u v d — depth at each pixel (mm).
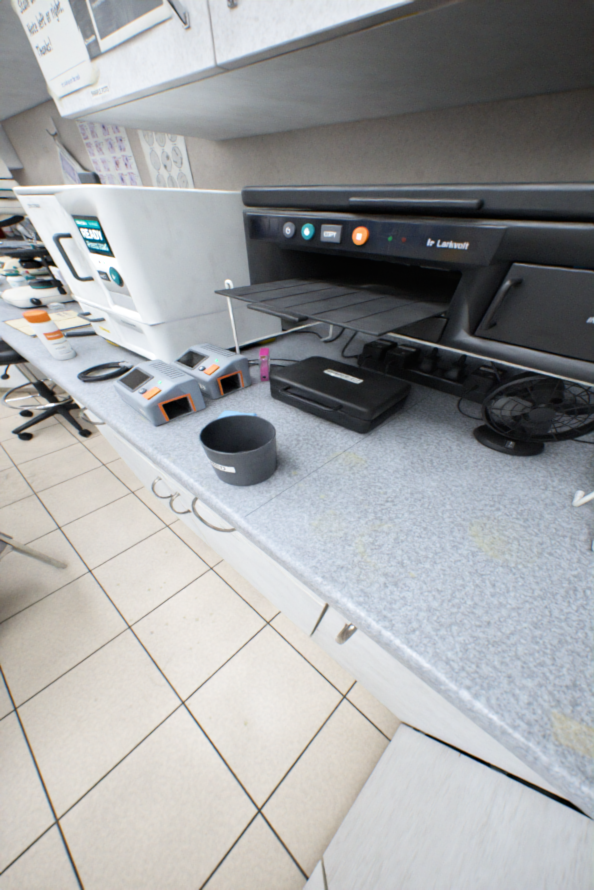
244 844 631
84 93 470
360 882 429
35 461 1545
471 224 235
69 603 1003
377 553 304
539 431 403
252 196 346
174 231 459
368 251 298
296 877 601
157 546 1175
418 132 483
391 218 269
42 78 815
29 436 1671
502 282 246
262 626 958
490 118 427
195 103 447
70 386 569
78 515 1285
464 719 333
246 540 501
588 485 384
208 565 1118
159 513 1300
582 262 209
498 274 243
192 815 660
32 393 2088
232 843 632
